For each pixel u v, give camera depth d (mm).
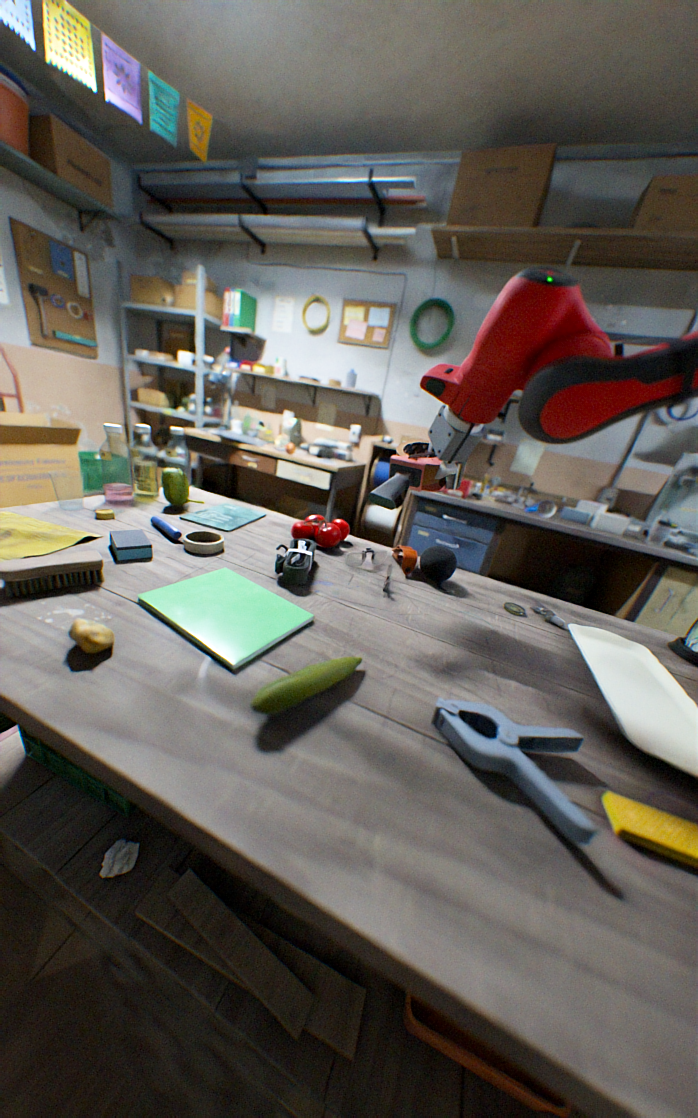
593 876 294
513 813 332
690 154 1578
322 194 2061
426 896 260
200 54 1629
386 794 326
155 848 688
